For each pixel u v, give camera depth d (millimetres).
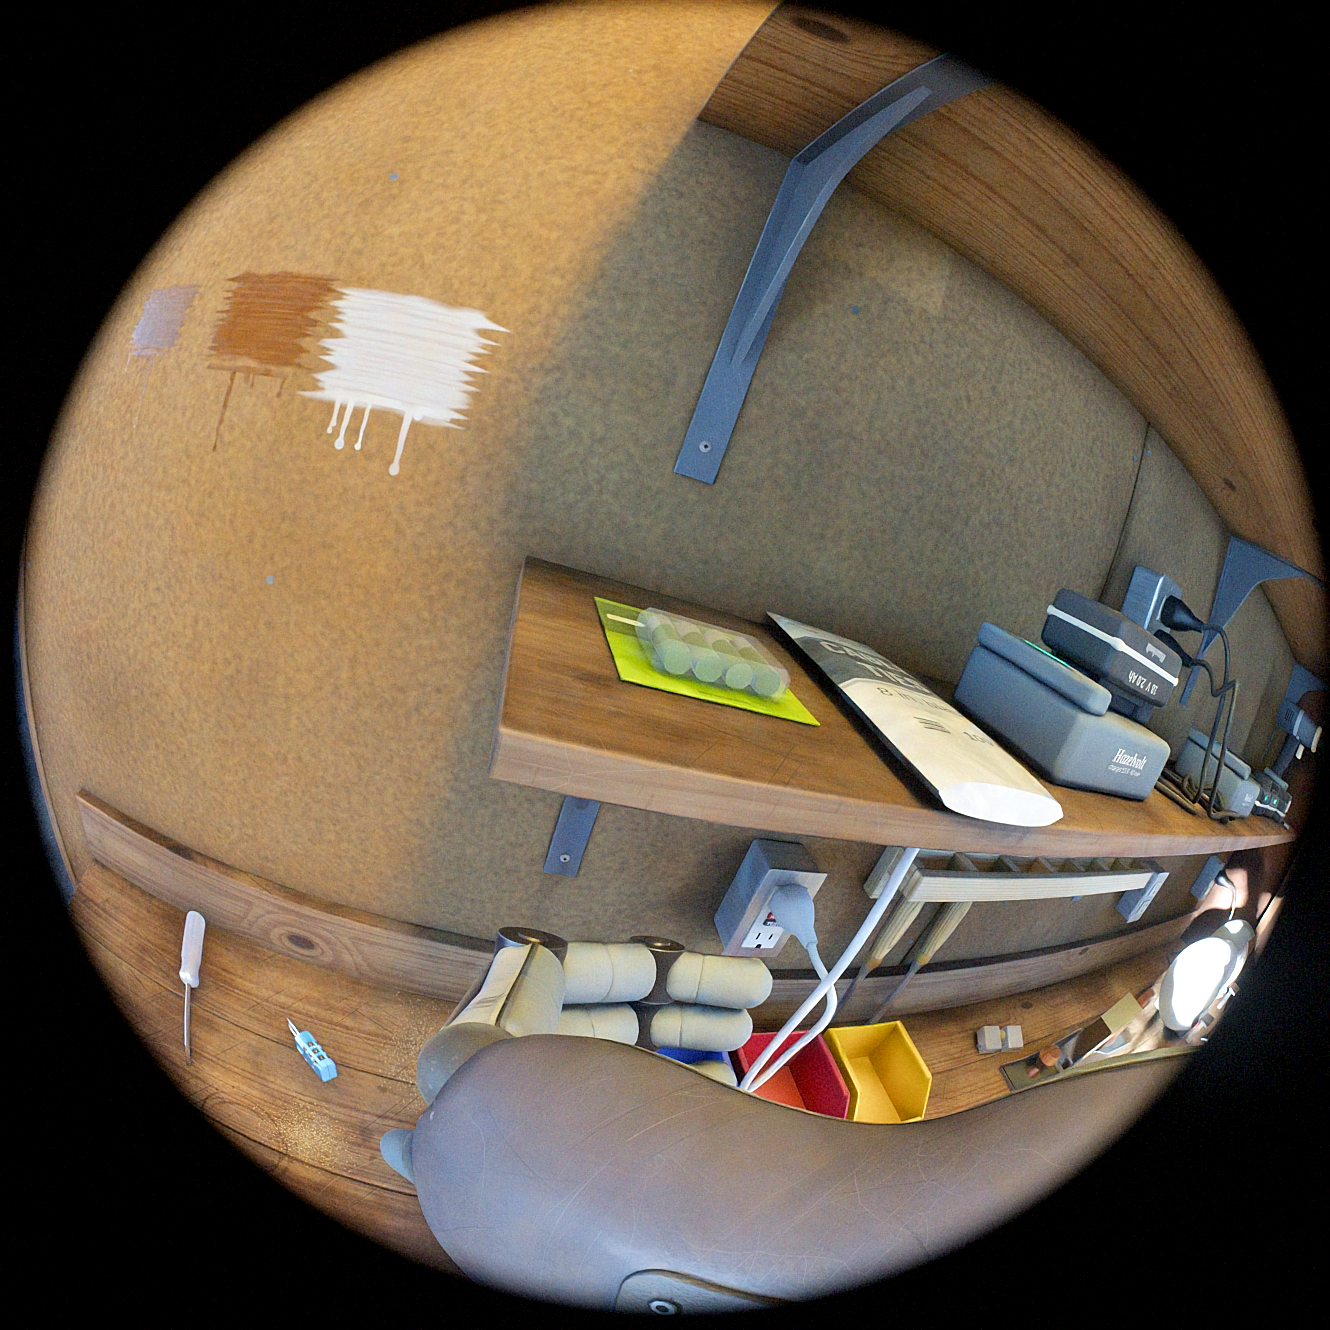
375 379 327
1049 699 321
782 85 220
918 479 423
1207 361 252
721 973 127
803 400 387
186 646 354
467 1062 53
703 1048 128
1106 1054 566
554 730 180
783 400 385
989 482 435
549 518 385
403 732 416
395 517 363
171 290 247
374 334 316
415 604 386
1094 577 494
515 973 91
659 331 354
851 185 327
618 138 293
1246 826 441
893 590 452
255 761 398
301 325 299
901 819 215
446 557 379
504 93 259
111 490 291
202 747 383
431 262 306
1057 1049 542
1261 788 546
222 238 246
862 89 196
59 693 323
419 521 367
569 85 266
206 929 414
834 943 592
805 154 301
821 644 363
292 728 396
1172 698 600
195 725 375
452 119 260
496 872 474
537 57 246
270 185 240
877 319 373
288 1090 308
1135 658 318
